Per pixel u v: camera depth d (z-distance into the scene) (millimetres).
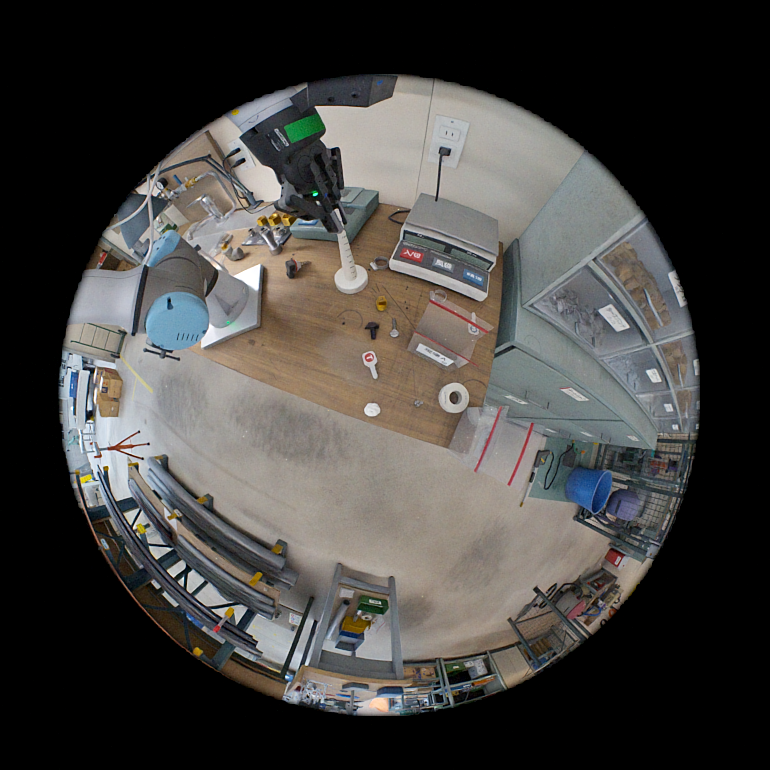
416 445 1127
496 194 226
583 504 837
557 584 942
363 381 304
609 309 149
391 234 334
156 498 675
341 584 862
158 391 1163
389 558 1050
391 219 327
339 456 1121
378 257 319
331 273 324
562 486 1079
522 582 984
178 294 118
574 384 298
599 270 118
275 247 312
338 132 155
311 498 1094
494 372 456
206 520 901
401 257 288
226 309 271
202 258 180
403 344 310
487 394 689
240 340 313
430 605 990
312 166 89
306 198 129
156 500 673
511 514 1071
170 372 1179
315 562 1043
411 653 885
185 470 1096
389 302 317
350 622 765
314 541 1062
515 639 825
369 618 777
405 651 894
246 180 266
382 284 321
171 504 904
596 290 200
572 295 250
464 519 1076
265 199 359
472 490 1096
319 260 328
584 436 636
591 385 273
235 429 1134
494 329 313
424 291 319
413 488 1102
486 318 315
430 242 277
